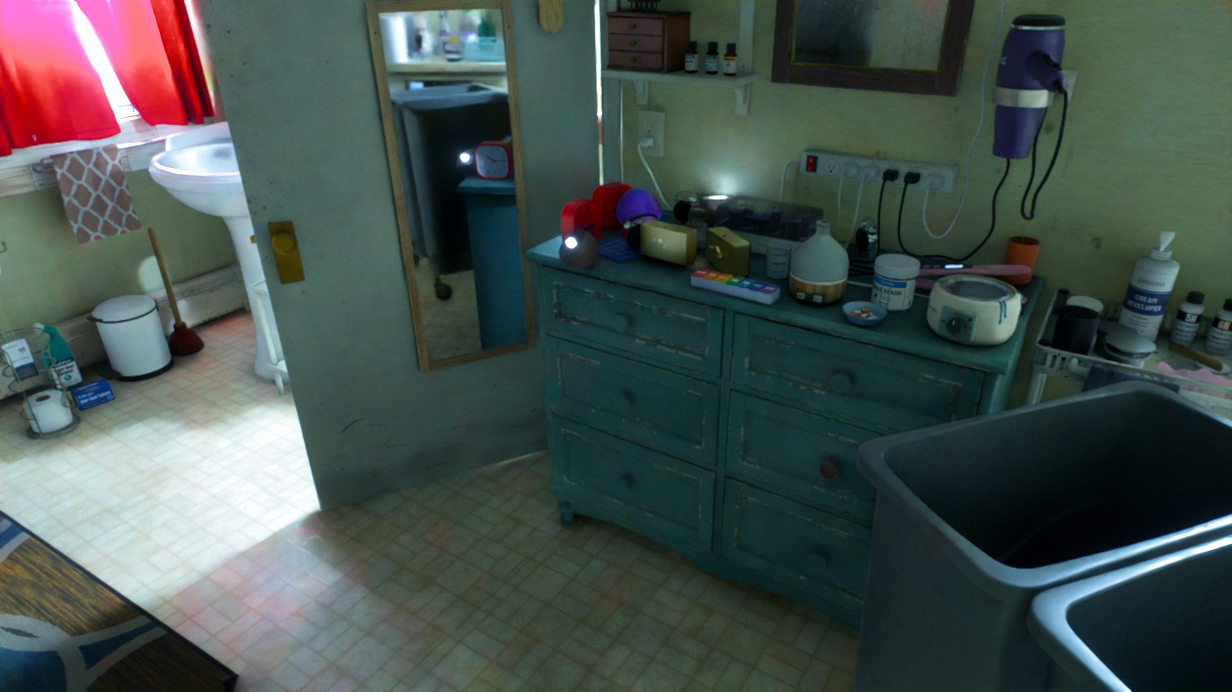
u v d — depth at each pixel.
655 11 1.828
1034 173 1.462
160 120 2.876
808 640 1.800
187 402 2.802
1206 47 1.354
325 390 2.079
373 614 1.887
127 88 2.817
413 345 2.137
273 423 2.668
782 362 1.556
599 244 1.836
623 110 2.057
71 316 2.969
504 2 1.866
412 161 1.930
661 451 1.842
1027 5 1.474
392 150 1.892
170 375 2.985
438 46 1.848
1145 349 1.326
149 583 1.992
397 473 2.279
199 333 3.317
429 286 2.082
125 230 2.889
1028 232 1.624
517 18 1.907
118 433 2.624
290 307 1.951
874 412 1.483
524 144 2.043
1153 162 1.459
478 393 2.289
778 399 1.598
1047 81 1.242
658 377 1.754
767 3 1.741
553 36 1.963
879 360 1.436
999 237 1.660
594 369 1.865
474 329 2.192
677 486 1.855
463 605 1.909
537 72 1.982
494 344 2.239
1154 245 1.509
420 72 1.854
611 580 1.979
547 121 2.045
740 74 1.778
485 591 1.950
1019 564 1.185
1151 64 1.405
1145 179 1.476
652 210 1.852
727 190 1.977
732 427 1.690
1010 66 1.381
